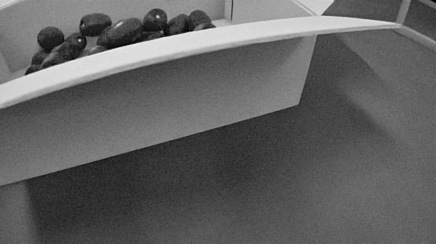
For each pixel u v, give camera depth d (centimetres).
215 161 37.6
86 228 30.2
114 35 44.7
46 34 43.4
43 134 30.0
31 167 32.6
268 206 33.3
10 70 49.4
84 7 48.3
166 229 30.9
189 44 18.7
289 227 31.3
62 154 33.4
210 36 21.8
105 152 36.2
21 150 30.0
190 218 32.0
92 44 54.8
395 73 53.4
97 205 32.4
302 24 23.5
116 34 44.7
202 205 33.2
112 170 36.0
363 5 78.6
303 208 33.0
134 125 35.0
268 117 43.2
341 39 61.0
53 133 30.6
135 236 30.1
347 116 43.9
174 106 35.3
